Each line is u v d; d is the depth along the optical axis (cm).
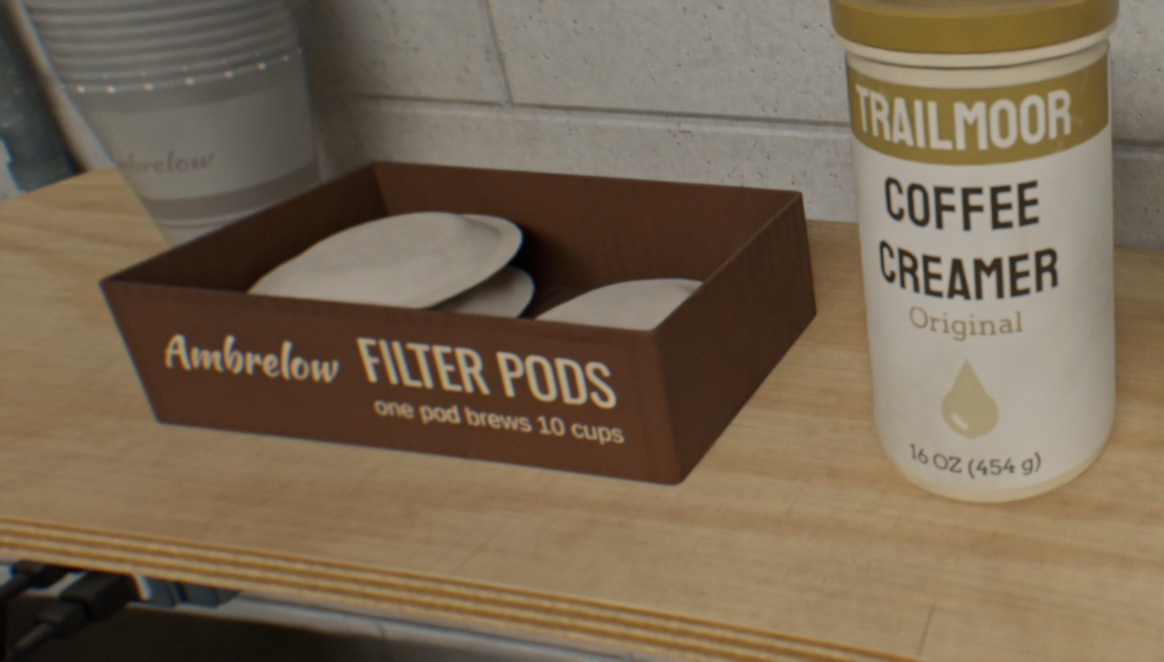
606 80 50.4
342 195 42.7
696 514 30.8
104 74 43.0
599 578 28.7
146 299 34.4
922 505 30.6
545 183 42.2
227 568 31.4
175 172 45.4
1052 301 28.4
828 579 28.2
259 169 47.1
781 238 37.5
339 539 30.9
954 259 27.3
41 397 38.9
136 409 37.8
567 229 42.8
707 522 30.4
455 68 52.5
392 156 55.8
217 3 44.2
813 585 28.0
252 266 39.4
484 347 31.6
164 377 35.7
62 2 41.9
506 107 52.6
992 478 29.9
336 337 33.0
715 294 33.1
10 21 58.6
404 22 52.2
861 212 29.5
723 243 41.0
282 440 35.5
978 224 26.9
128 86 43.2
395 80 53.8
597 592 28.2
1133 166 44.8
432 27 51.9
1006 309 27.9
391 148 55.6
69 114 60.4
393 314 32.0
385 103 54.5
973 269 27.4
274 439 35.6
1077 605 27.0
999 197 26.6
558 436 32.3
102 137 45.0
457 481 32.9
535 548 29.9
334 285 35.8
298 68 48.5
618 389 30.9
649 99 50.2
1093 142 28.0
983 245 27.1
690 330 31.8
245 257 39.1
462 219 40.1
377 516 31.6
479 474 33.1
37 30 43.0
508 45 51.1
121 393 38.8
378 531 31.0
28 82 60.1
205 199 46.3
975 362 28.5
